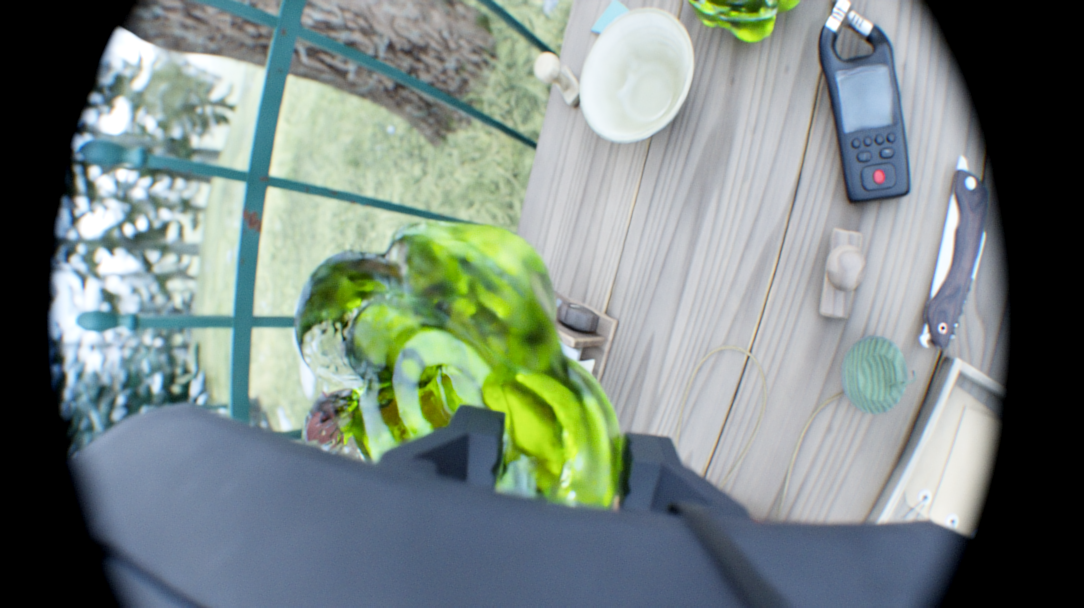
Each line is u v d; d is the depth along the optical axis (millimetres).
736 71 328
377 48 1391
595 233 431
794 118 297
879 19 239
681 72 336
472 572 51
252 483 57
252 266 508
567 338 365
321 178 3049
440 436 97
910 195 237
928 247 230
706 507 81
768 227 316
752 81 319
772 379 314
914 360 237
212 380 7139
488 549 55
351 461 69
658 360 384
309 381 3162
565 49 455
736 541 60
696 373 359
